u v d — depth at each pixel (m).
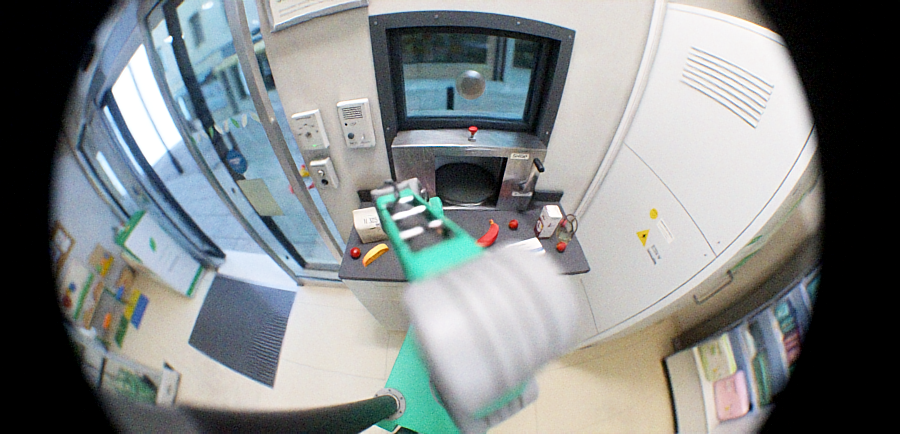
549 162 0.811
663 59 0.351
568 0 0.360
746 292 0.449
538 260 0.121
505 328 0.096
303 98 0.605
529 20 0.429
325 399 1.013
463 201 0.914
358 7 0.410
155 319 1.008
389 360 1.246
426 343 0.092
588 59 0.488
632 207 0.638
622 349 1.132
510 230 0.842
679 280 0.395
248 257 1.766
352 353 1.263
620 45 0.420
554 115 0.653
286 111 0.631
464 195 0.940
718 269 0.259
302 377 1.094
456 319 0.098
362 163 0.826
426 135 0.740
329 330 1.365
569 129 0.692
